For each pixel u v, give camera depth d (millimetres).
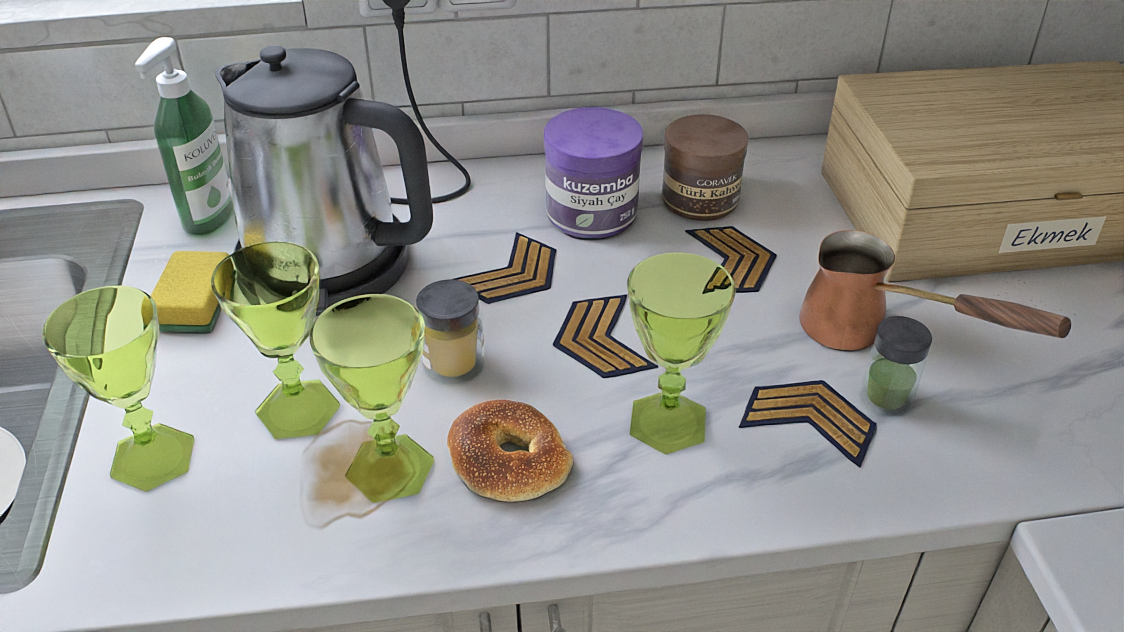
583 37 1158
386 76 1155
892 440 878
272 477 845
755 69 1217
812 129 1256
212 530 803
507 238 1097
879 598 936
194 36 1092
